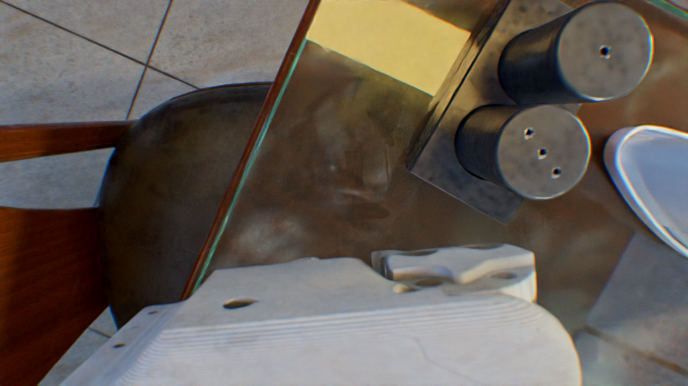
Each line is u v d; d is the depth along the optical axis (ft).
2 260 1.533
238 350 0.179
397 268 0.226
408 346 0.176
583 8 0.510
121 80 3.433
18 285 1.602
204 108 1.838
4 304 1.547
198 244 1.888
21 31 3.414
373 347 0.177
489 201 0.746
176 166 1.854
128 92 3.443
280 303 0.198
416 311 0.179
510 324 0.174
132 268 1.922
